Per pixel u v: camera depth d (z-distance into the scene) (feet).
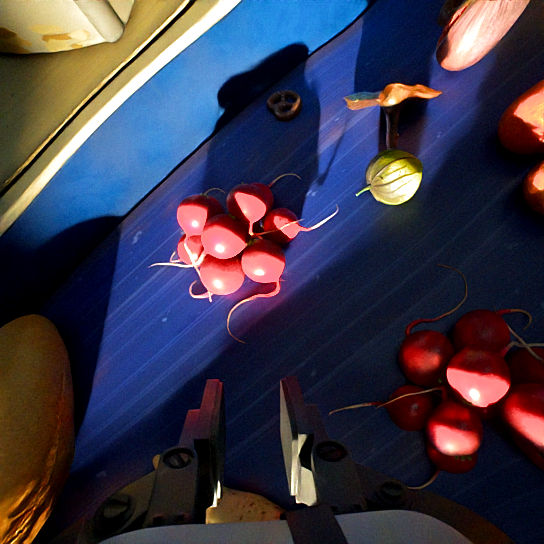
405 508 0.250
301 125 1.079
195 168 1.192
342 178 0.974
